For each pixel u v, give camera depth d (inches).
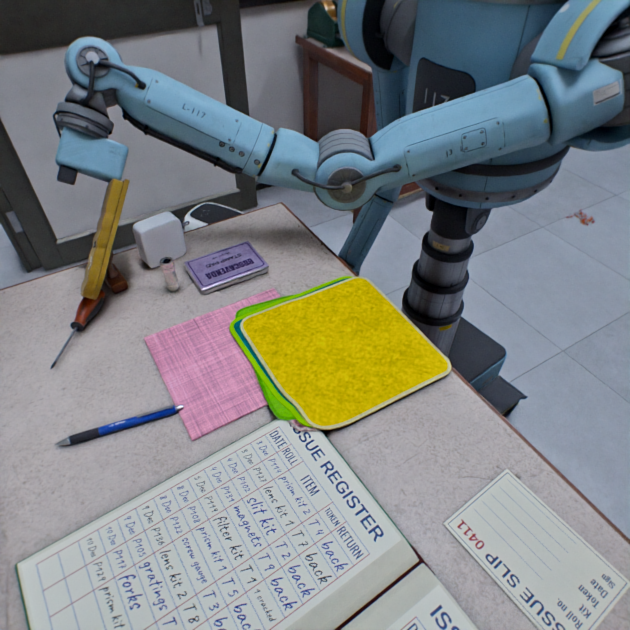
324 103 100.11
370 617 15.88
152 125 25.63
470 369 56.74
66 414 22.10
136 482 19.77
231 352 24.70
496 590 16.97
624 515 53.83
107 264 24.69
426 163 26.68
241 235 32.24
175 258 30.34
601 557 17.72
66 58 23.40
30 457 20.54
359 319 26.16
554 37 24.37
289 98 95.17
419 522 18.66
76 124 23.86
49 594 16.35
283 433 20.86
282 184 28.24
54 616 15.88
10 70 64.07
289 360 23.94
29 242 80.96
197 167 87.11
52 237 80.58
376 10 34.14
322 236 91.73
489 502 19.18
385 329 25.63
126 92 24.34
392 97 42.45
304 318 26.08
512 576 17.24
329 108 101.52
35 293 28.00
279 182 27.95
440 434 21.45
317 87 91.70
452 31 28.88
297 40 86.25
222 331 25.76
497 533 18.32
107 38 67.27
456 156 26.42
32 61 64.71
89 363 24.27
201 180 89.17
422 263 45.71
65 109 23.73
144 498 18.76
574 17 23.64
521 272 84.29
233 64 78.38
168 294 28.00
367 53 36.01
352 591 16.52
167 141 26.82
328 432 21.49
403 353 24.43
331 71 96.34
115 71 23.98
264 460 19.94
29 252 82.02
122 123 75.65
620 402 64.74
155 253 29.07
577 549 17.92
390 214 97.28
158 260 29.51
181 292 28.13
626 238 91.70
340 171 26.72
